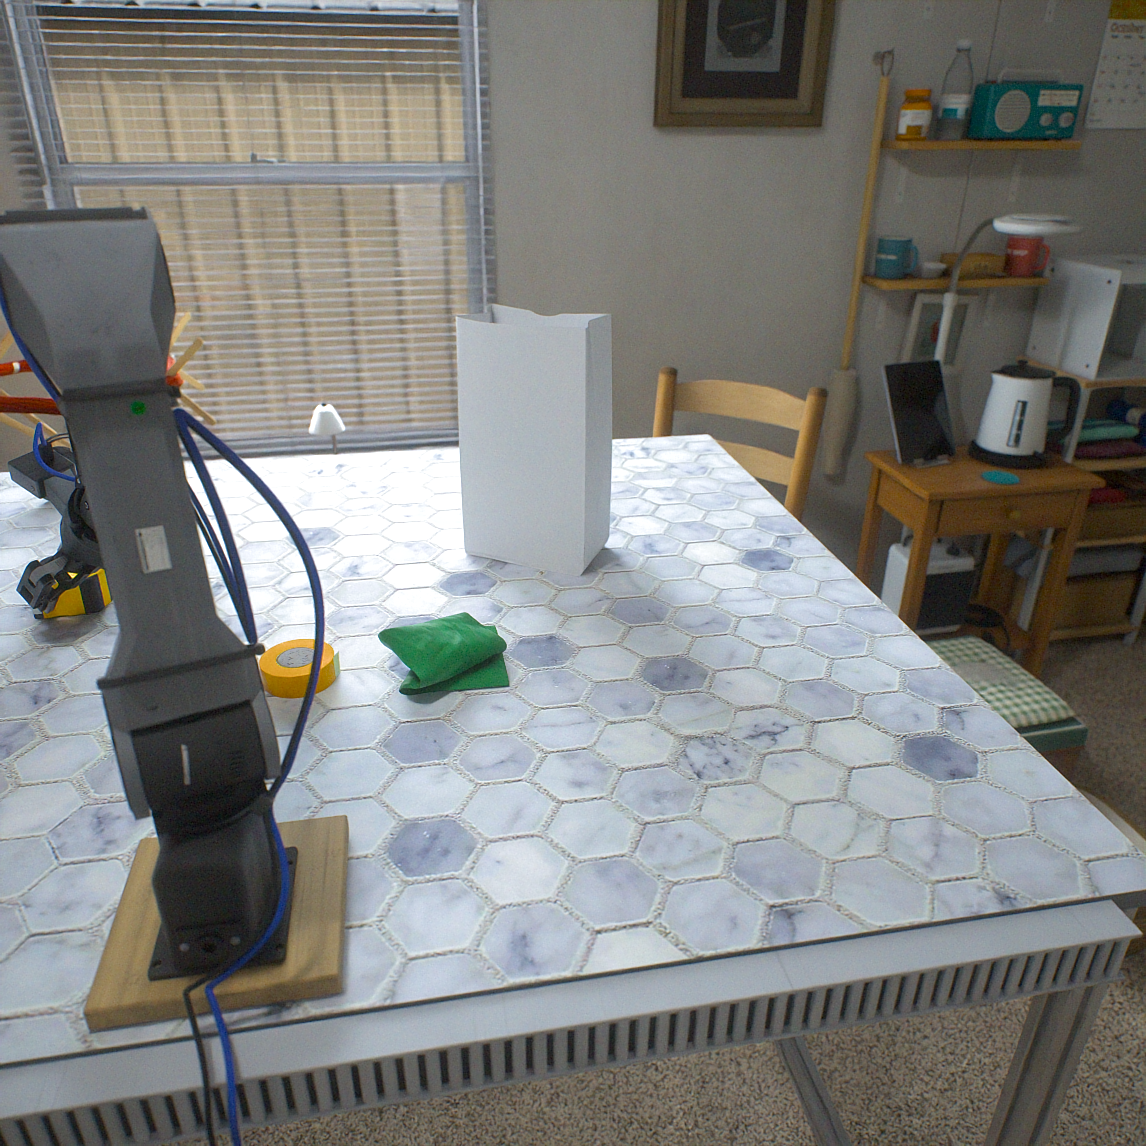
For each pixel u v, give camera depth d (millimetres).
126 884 600
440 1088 535
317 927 569
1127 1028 1537
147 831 668
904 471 2176
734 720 795
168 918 517
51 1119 488
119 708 494
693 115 2032
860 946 582
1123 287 2437
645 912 602
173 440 492
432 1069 526
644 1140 1366
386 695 827
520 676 856
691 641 915
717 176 2140
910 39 2089
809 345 2370
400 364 2151
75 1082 497
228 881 514
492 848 654
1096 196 2342
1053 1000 710
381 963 565
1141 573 2827
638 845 658
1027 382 2133
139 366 477
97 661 876
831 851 653
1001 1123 779
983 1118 1401
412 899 611
